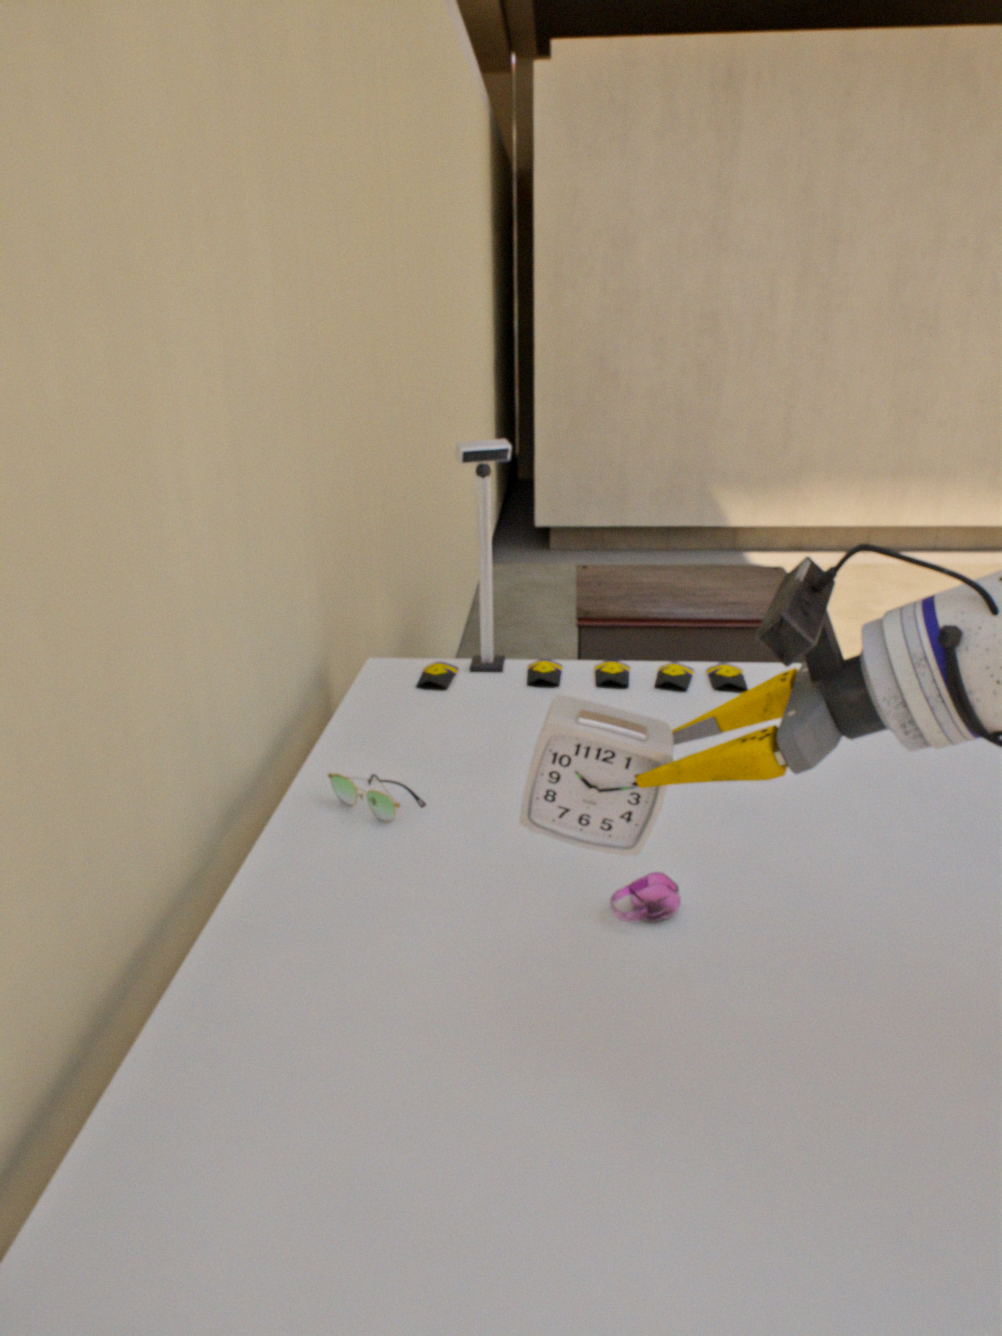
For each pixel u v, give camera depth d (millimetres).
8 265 720
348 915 989
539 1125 729
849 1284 604
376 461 2182
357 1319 589
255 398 1311
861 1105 741
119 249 902
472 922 974
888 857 1075
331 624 1761
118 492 905
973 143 5262
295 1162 700
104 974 883
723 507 6096
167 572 1021
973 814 1162
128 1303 600
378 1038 820
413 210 2698
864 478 5971
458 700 1533
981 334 5620
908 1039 807
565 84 5286
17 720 738
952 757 1309
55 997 796
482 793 1235
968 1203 657
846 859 1072
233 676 1231
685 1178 681
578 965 907
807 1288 602
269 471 1378
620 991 871
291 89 1471
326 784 1266
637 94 5282
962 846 1094
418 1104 750
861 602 4515
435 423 3212
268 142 1358
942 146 5277
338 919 982
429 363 3053
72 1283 613
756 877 1042
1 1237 718
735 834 1128
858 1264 617
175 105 1029
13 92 724
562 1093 758
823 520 6085
